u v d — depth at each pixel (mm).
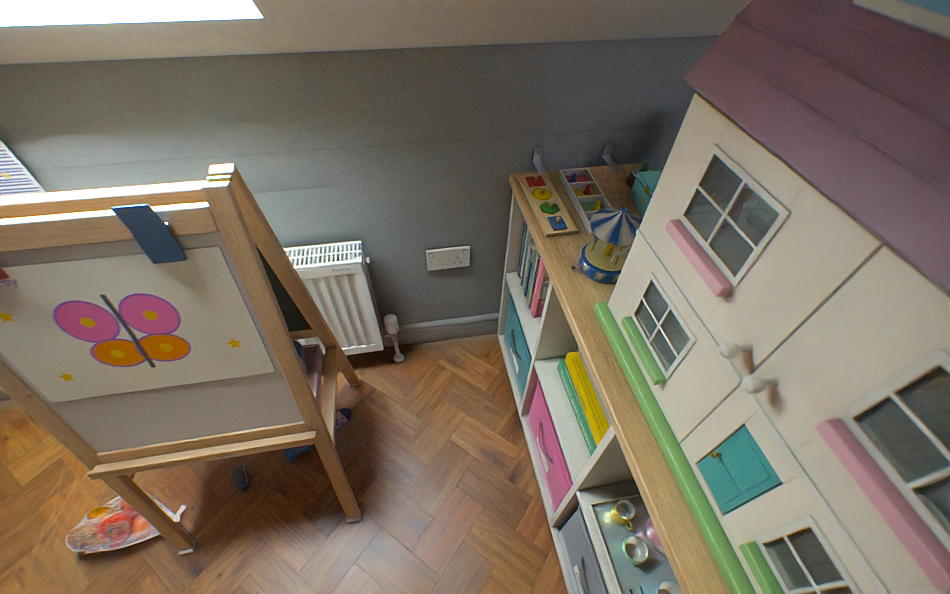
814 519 405
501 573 1189
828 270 360
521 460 1401
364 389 1564
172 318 738
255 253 693
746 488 490
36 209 643
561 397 1089
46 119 877
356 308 1327
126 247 649
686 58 1026
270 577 1171
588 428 987
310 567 1188
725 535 539
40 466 1355
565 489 1079
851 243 338
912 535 307
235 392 874
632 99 1082
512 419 1497
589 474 858
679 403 601
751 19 438
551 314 1010
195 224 641
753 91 416
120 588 1147
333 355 1232
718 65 457
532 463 1396
